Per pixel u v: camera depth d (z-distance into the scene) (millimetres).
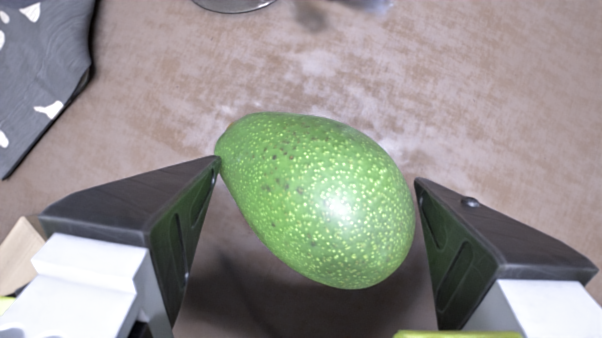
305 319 154
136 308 55
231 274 156
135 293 55
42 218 57
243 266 155
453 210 85
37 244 146
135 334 57
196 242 93
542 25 149
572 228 149
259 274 155
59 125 159
